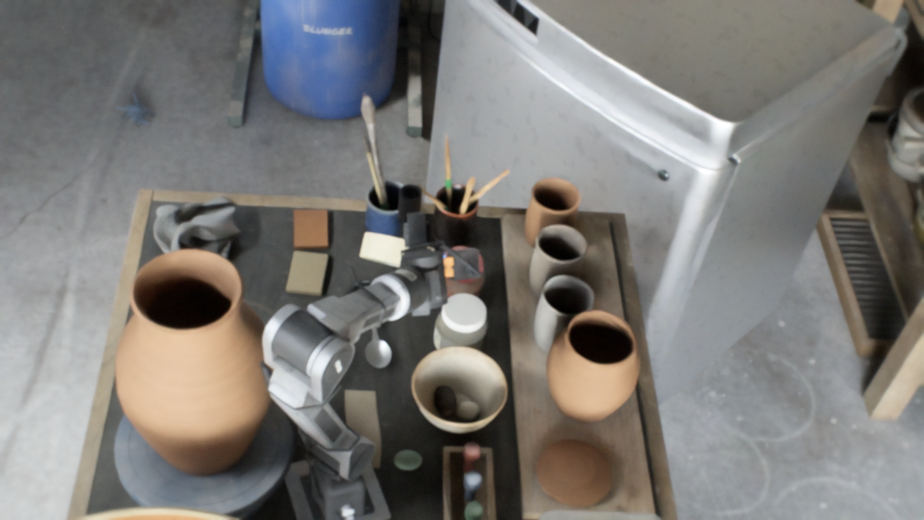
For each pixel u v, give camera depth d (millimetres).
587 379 1710
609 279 2024
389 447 1770
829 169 2585
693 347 2682
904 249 3002
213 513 1352
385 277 1479
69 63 3463
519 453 1766
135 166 3203
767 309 2967
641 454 1786
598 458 1749
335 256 2019
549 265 1909
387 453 1762
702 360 2813
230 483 1581
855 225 3289
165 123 3331
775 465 2754
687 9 2272
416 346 1905
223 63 3535
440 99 2602
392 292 1472
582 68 2204
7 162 3164
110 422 1749
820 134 2379
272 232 2042
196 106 3393
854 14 2319
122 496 1669
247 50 3500
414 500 1713
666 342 2545
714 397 2871
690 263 2297
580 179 2323
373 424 1792
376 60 3304
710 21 2252
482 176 2578
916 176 3162
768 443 2794
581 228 2100
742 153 2142
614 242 2111
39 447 2586
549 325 1849
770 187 2356
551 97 2263
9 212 3043
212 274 1437
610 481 1730
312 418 1419
